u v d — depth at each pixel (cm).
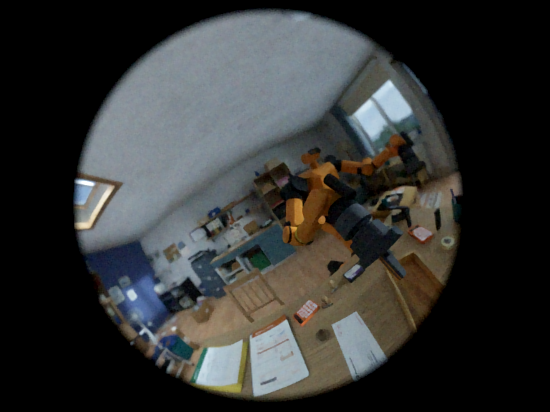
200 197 282.5
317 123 297.3
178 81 54.1
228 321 134.0
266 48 59.9
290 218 54.8
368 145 214.8
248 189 294.3
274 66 83.8
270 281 194.6
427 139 85.7
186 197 261.9
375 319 20.7
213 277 216.5
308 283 140.4
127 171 85.5
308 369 17.0
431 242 23.1
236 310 154.5
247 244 228.0
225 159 227.6
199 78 62.8
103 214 86.9
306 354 22.5
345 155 294.2
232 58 59.3
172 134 98.3
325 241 213.1
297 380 14.3
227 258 223.1
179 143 116.8
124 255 183.7
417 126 93.5
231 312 153.7
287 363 21.2
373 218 122.9
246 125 166.4
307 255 208.2
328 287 47.3
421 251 25.1
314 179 62.3
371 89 119.3
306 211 33.7
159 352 49.7
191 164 170.5
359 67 106.8
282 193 69.4
